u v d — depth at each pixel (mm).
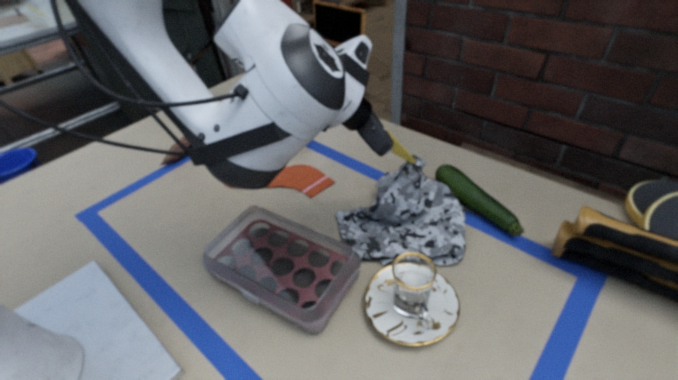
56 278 645
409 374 481
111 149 940
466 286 570
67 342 508
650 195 645
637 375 461
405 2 1062
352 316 547
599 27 794
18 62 3540
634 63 787
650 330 501
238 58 391
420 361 492
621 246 519
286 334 534
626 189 944
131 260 661
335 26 2733
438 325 511
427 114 1234
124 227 726
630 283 537
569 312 527
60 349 486
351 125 498
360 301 565
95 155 925
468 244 630
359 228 664
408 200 619
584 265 582
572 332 506
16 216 775
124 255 671
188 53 1787
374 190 750
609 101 858
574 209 671
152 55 352
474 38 989
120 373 494
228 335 540
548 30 858
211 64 1891
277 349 519
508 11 897
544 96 948
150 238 698
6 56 3435
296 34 342
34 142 2399
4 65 3421
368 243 617
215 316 565
